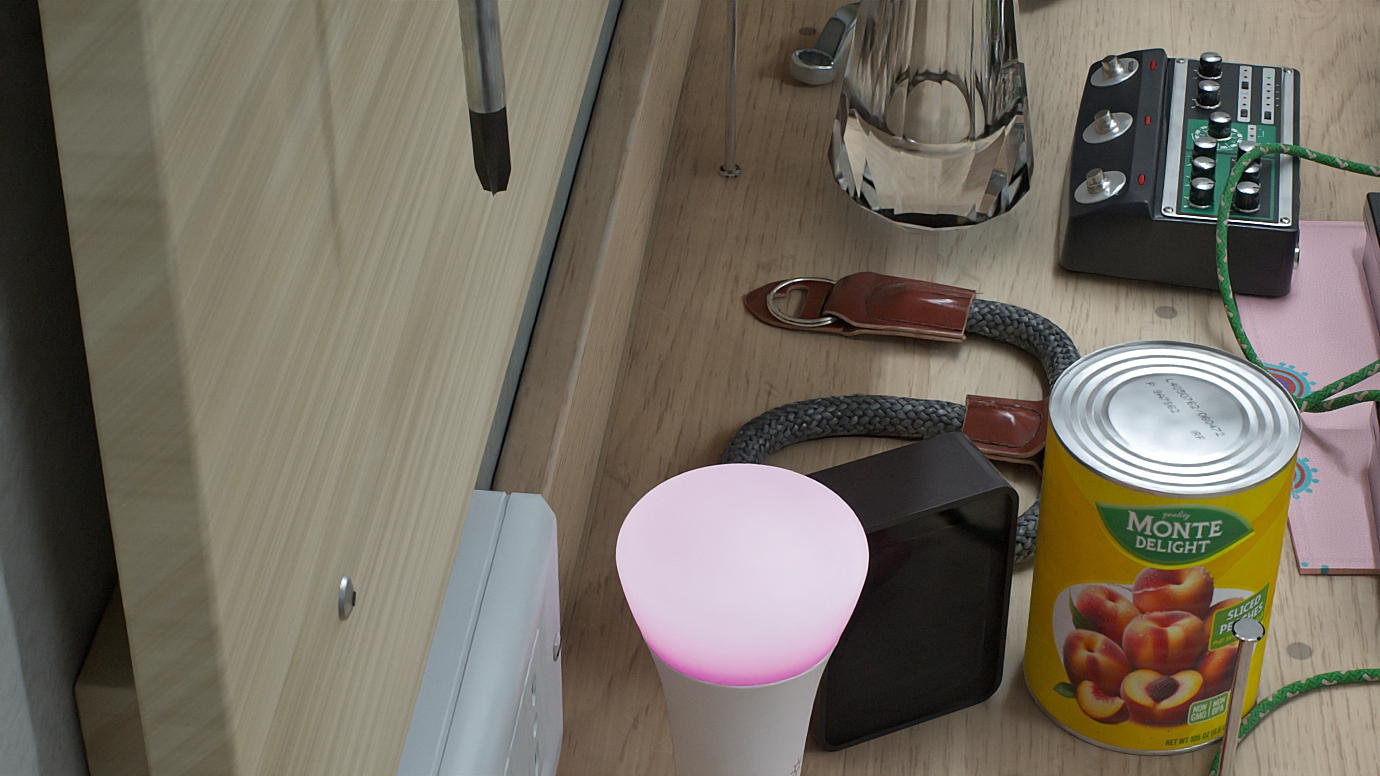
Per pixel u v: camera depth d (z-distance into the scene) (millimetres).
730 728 774
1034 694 895
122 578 412
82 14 356
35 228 423
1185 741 874
